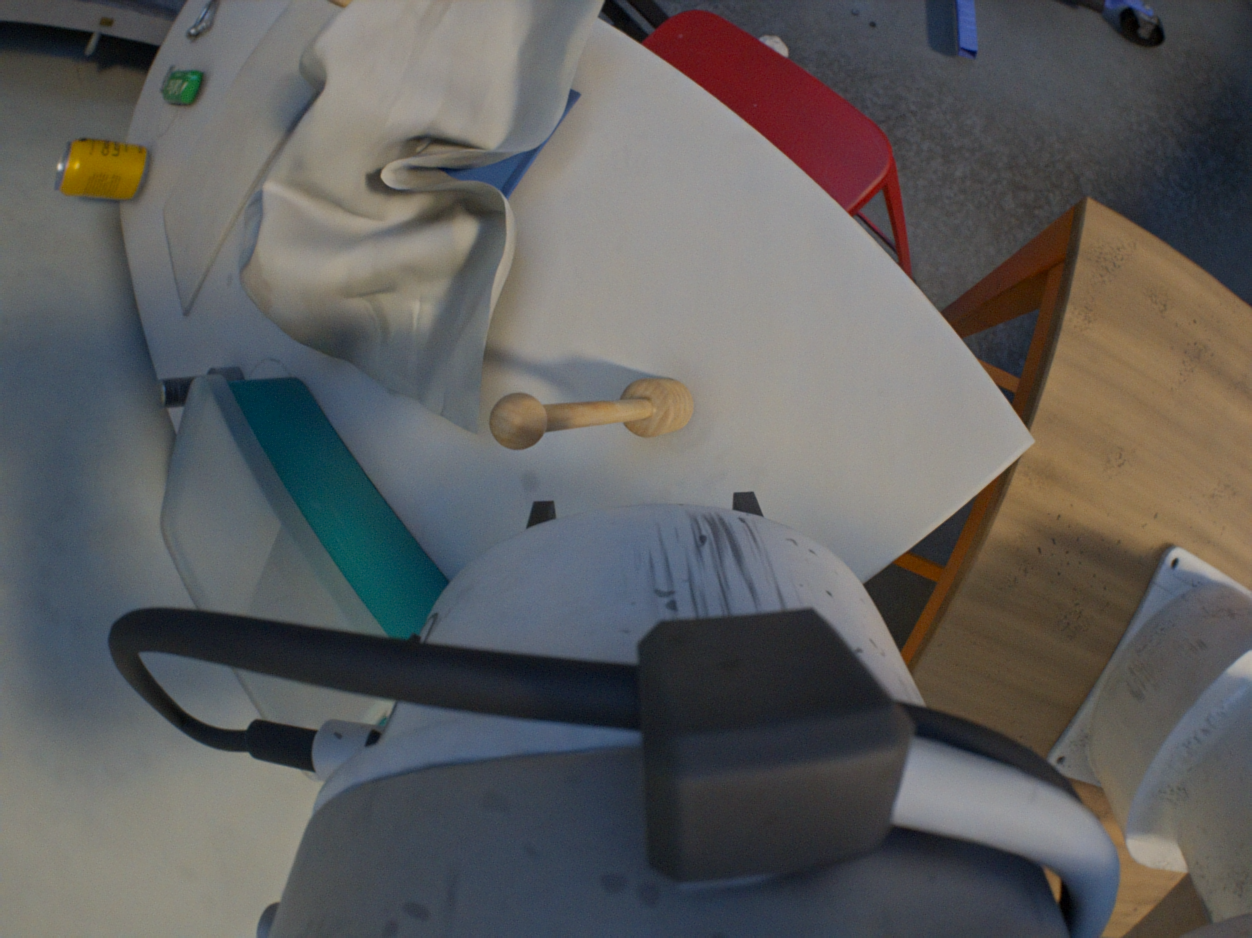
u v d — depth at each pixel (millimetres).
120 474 331
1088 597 191
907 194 920
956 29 786
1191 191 625
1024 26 712
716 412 210
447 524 266
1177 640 145
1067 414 188
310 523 230
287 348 300
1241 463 146
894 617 1052
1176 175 636
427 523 272
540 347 233
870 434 189
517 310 235
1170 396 163
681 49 436
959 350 172
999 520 207
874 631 65
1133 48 591
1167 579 168
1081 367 182
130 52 617
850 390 190
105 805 184
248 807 267
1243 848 56
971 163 853
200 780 252
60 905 109
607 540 73
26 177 322
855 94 915
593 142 211
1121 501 181
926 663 226
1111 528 184
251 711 318
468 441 254
